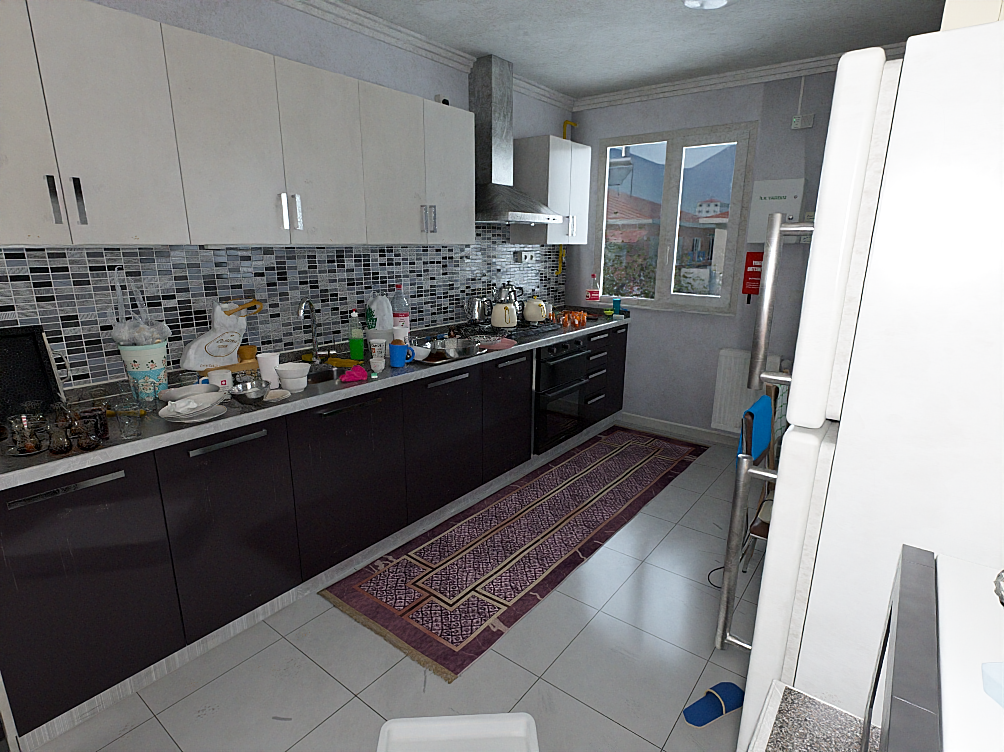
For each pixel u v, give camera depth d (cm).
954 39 54.9
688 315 408.5
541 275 437.0
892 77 59.4
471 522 291.8
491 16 269.0
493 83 327.2
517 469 350.7
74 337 198.4
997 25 52.9
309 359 267.6
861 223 63.7
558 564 254.5
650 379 437.7
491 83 326.8
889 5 253.0
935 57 56.1
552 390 352.3
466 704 178.1
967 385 59.7
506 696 181.3
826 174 63.9
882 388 64.6
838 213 63.9
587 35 292.8
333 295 283.9
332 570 241.2
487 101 331.1
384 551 265.0
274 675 189.3
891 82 59.5
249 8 228.3
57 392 187.6
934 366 61.1
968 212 56.9
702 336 405.1
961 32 54.5
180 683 185.5
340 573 245.2
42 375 187.4
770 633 79.0
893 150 59.6
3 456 150.9
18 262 182.8
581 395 385.9
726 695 176.5
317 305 277.2
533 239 383.9
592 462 372.2
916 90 57.5
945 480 62.6
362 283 297.5
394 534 269.2
